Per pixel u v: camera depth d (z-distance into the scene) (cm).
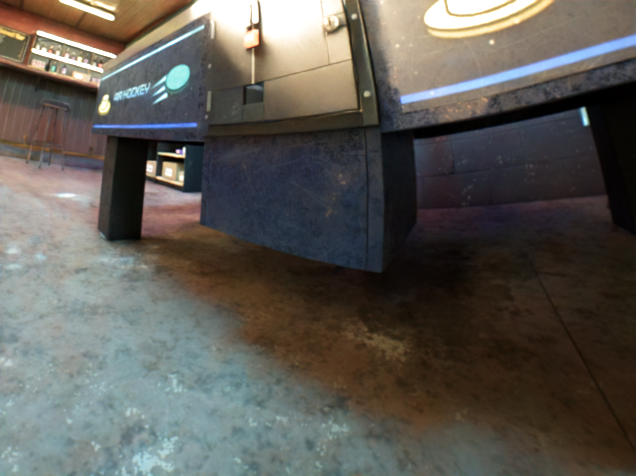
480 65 19.5
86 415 13.5
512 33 17.3
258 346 30.9
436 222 84.6
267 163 37.4
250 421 15.0
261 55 44.5
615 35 9.1
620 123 29.5
